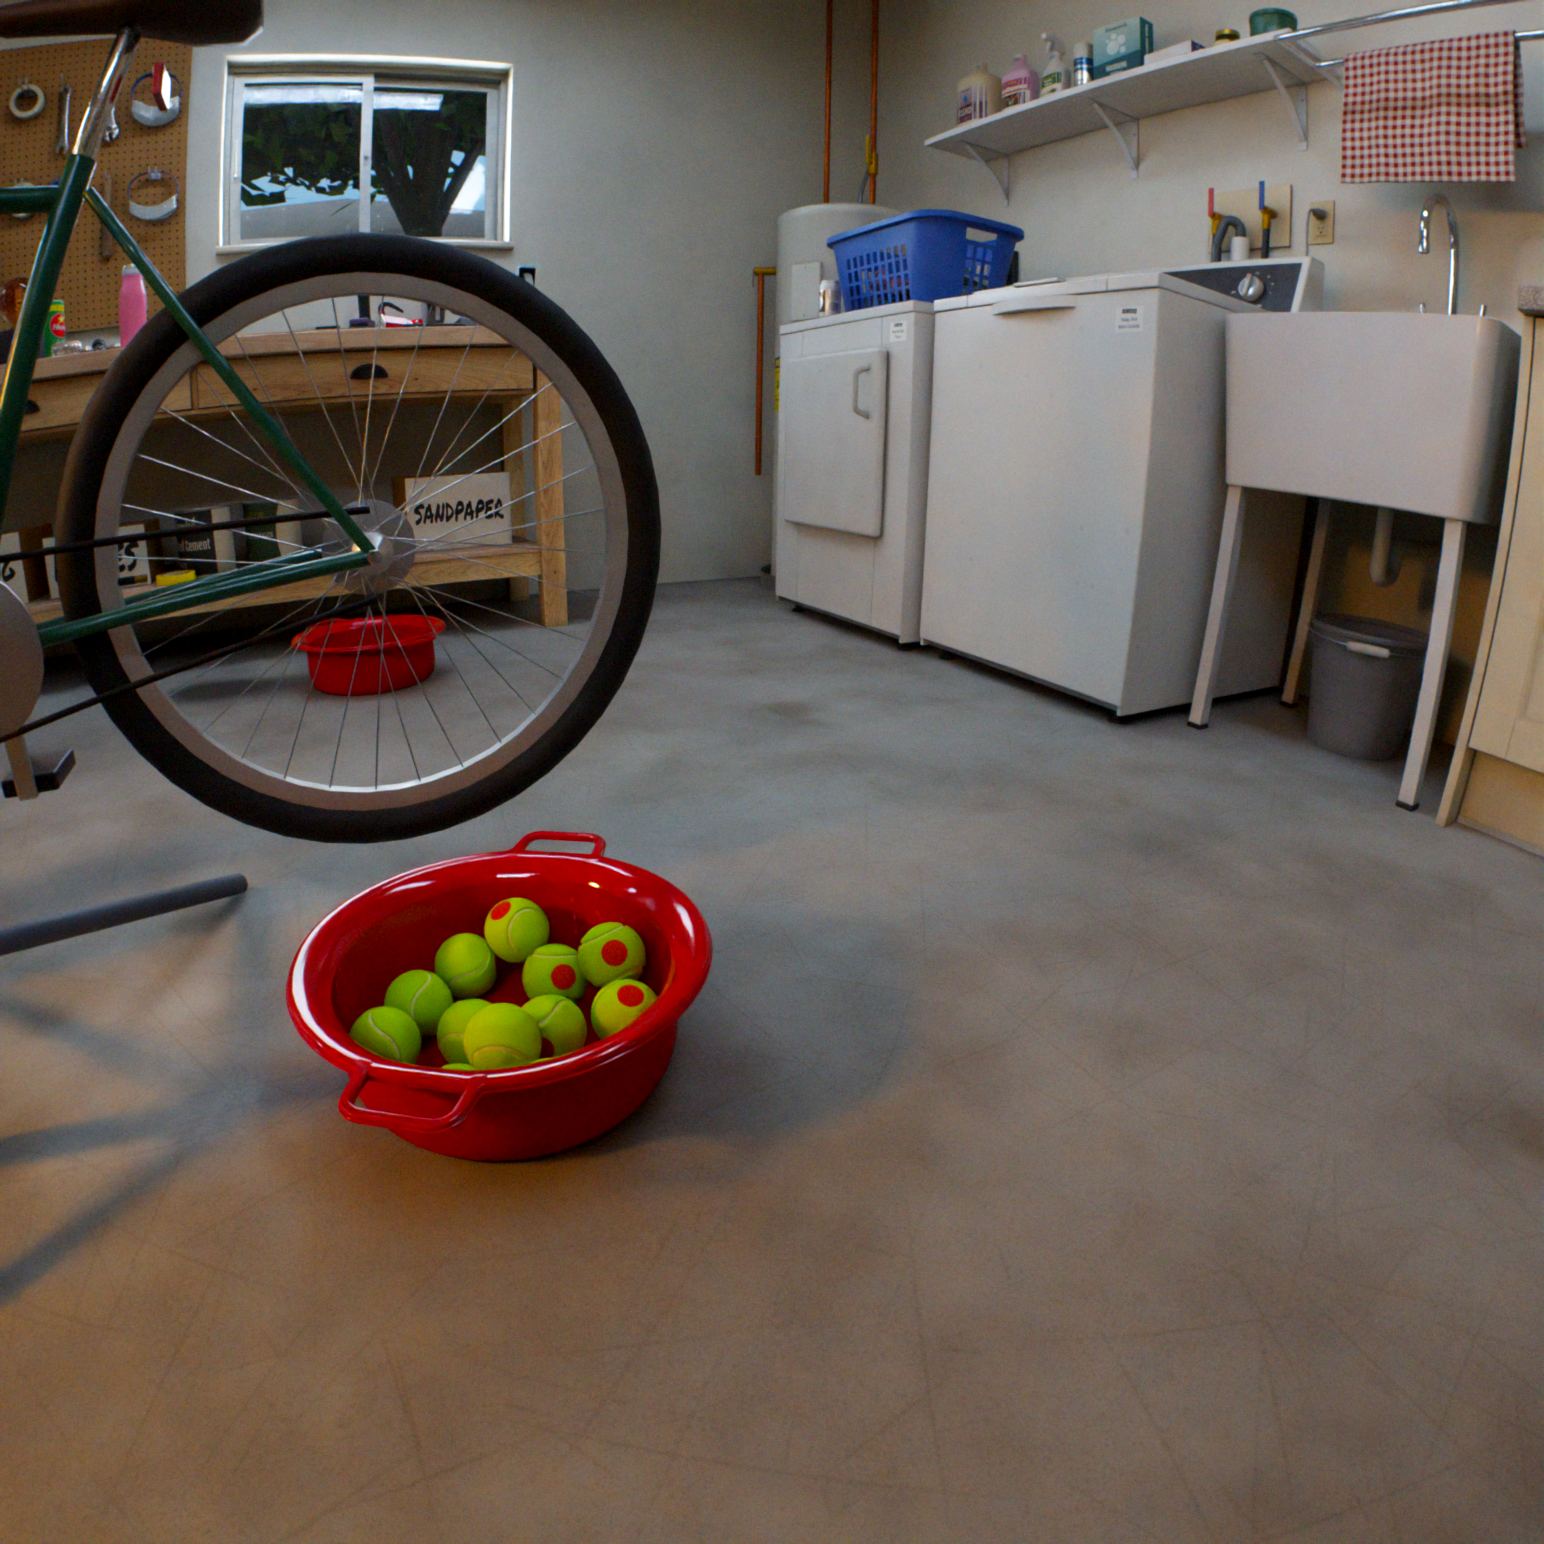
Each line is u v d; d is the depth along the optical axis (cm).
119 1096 66.0
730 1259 57.4
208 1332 46.1
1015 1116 71.5
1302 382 136.1
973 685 202.9
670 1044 73.9
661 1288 54.7
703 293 303.9
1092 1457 41.7
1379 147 135.7
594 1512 38.9
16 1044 69.8
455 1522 37.2
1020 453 183.1
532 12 236.2
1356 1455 38.4
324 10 205.0
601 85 257.5
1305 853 119.7
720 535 341.2
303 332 191.8
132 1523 32.2
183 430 234.6
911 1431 44.5
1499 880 109.5
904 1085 75.6
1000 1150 67.7
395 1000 75.8
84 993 79.5
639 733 165.8
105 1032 74.0
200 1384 42.2
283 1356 45.7
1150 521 159.1
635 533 95.4
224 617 260.4
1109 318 153.7
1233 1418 42.8
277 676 205.1
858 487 227.1
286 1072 72.5
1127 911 104.8
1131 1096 73.1
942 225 202.9
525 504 300.0
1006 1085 75.3
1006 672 215.5
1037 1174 64.9
